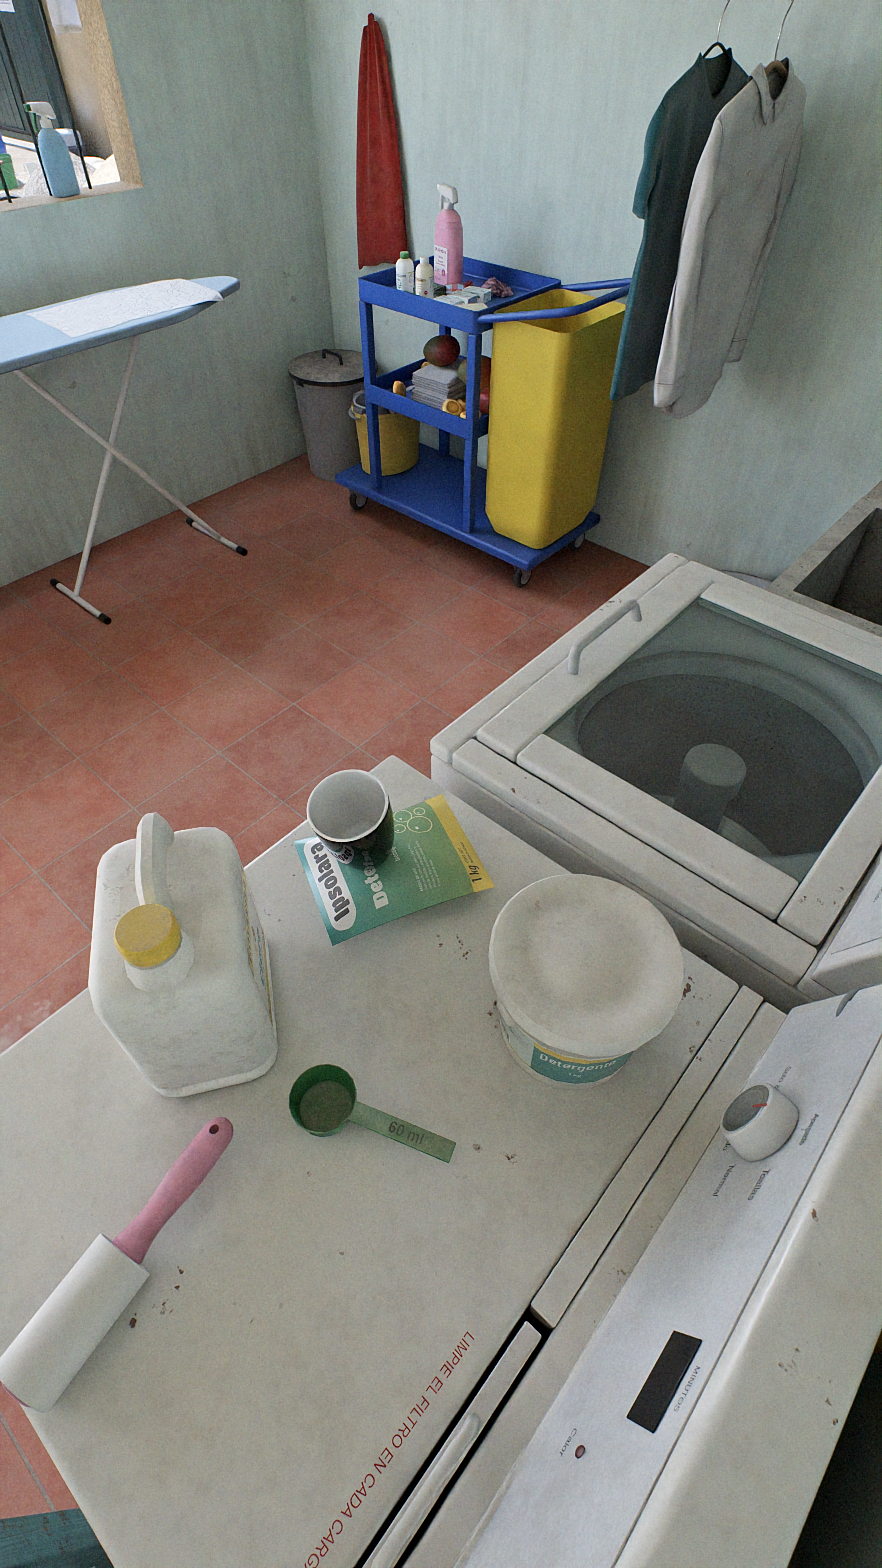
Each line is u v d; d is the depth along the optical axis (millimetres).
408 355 3223
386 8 2477
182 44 2449
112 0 2260
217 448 3284
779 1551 391
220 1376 570
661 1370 479
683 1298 522
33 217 2380
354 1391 565
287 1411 557
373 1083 719
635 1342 525
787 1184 533
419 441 3459
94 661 2581
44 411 2686
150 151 2531
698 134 1823
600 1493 440
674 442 2649
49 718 2388
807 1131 564
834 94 1871
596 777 972
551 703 1067
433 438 3392
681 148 1797
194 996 575
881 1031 593
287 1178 663
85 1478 532
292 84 2766
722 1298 491
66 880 1972
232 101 2644
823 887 859
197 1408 558
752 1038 751
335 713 2412
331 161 2941
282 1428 550
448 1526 517
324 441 3310
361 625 2728
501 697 1093
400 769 995
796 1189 521
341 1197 653
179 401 3047
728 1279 501
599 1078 697
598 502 2998
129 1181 660
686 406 2172
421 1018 763
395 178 2751
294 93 2787
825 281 2097
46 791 2181
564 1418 519
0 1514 1172
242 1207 647
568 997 631
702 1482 408
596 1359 543
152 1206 616
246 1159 673
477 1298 604
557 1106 705
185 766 2251
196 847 649
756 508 2586
